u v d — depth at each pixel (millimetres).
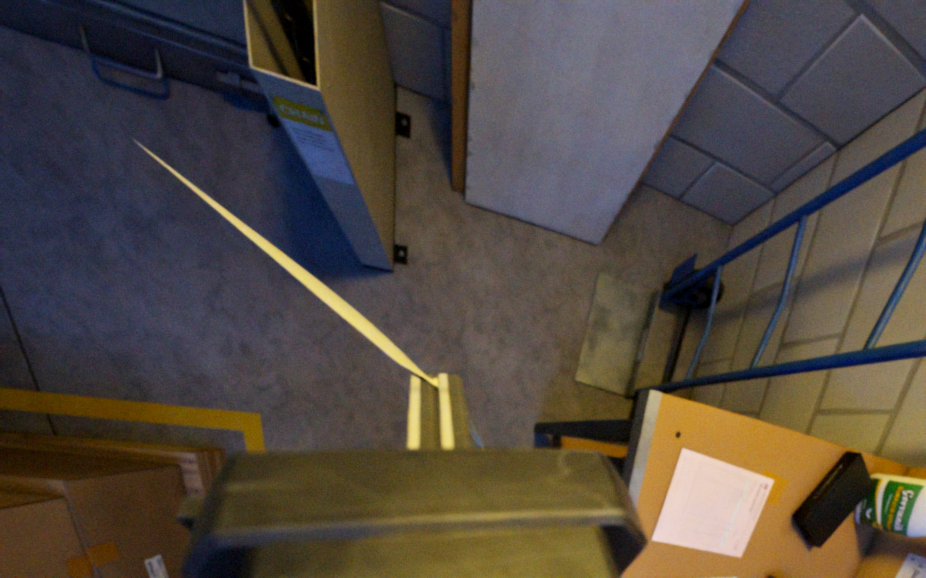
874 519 590
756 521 567
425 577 65
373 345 1006
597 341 1157
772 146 775
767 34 557
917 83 579
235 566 64
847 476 543
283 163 772
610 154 725
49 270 735
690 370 939
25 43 583
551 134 692
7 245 696
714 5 463
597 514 79
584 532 79
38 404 833
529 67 570
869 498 587
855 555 684
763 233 691
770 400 973
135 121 672
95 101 643
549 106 635
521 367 1146
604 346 1170
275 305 896
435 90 761
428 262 948
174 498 871
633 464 468
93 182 694
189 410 943
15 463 639
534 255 1006
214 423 975
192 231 781
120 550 719
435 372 1086
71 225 714
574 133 685
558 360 1165
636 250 1065
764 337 700
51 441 778
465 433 100
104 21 551
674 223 1054
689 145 820
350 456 71
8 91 603
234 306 871
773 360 959
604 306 1111
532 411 1221
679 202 1029
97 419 888
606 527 82
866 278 705
